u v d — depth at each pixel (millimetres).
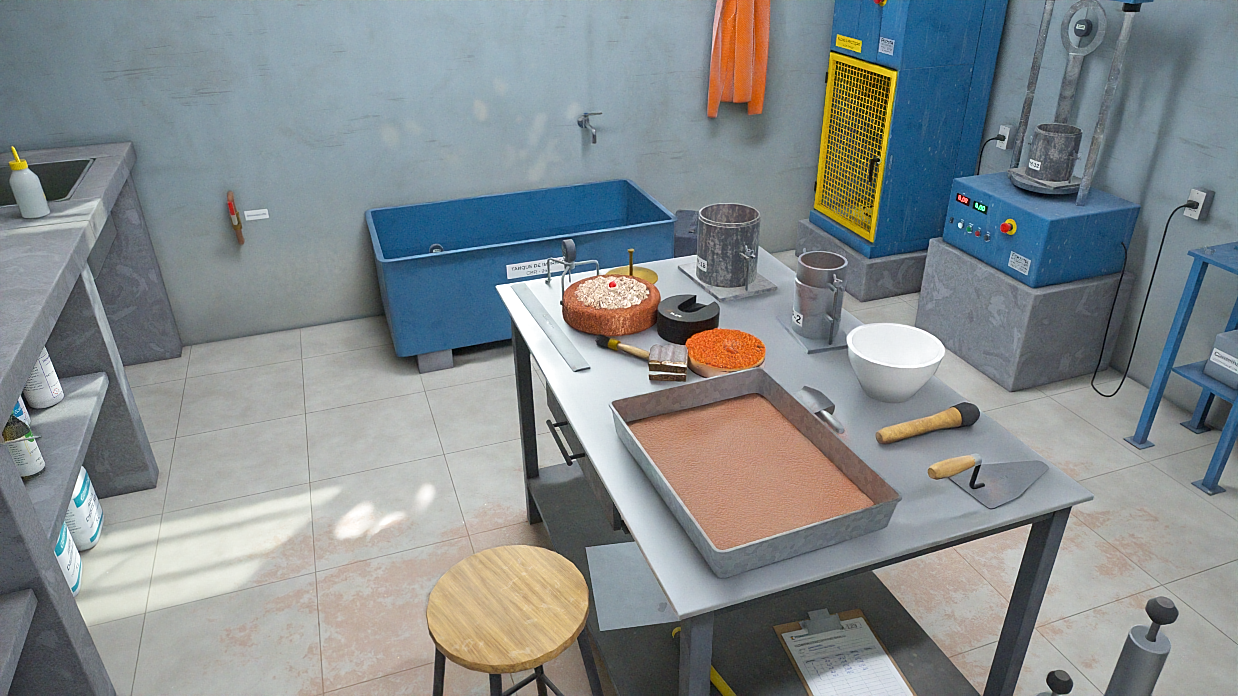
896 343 1844
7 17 2967
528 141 3808
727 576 1327
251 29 3238
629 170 4041
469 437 3071
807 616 2074
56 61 3073
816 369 1893
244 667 2180
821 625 2034
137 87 3196
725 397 1757
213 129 3349
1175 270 3114
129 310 3453
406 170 3680
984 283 3322
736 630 2038
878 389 1745
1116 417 3139
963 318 3471
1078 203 3123
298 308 3794
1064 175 3170
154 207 3404
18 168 2456
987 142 3880
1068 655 2186
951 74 3643
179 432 3118
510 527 2641
